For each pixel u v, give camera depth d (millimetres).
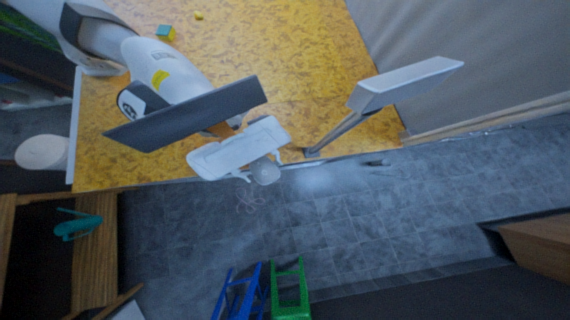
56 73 1151
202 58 492
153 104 79
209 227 1211
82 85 467
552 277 924
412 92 107
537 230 995
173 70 151
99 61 433
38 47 1090
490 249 1189
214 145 187
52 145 747
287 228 1214
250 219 1228
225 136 174
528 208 1266
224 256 1162
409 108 415
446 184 1308
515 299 838
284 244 1186
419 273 1118
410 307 883
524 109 212
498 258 1145
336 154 420
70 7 149
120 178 400
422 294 952
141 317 1049
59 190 1006
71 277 958
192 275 1131
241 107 97
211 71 480
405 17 364
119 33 189
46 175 968
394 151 1376
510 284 929
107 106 450
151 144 86
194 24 526
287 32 521
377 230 1215
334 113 451
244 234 1201
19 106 1390
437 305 870
